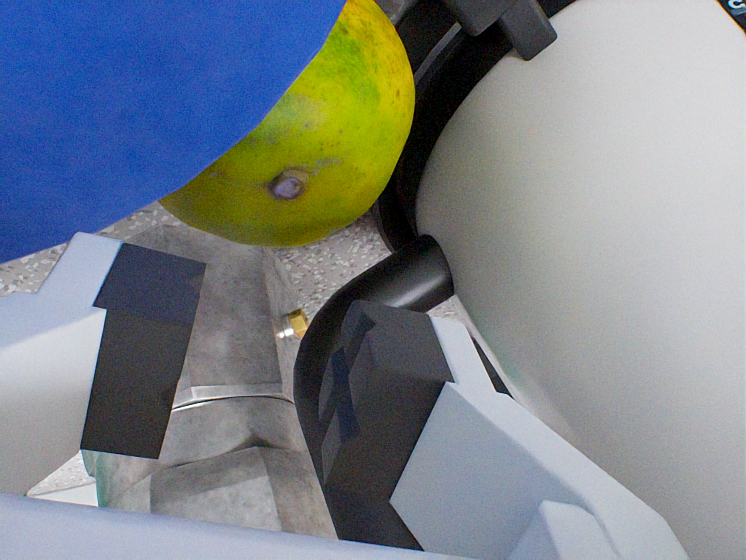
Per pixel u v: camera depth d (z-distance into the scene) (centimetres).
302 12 9.6
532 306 17.9
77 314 5.9
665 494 15.0
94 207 11.4
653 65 16.6
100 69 9.3
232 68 10.0
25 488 6.3
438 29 19.3
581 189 16.8
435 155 21.0
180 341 6.5
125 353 6.5
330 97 15.2
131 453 7.1
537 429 6.7
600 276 16.2
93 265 6.8
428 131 21.2
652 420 15.1
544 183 17.5
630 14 17.4
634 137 16.2
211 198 16.2
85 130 10.1
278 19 9.6
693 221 15.0
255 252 26.6
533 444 6.4
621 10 17.5
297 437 23.7
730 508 13.8
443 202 20.9
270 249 28.3
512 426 6.6
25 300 5.9
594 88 17.1
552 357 17.5
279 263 29.0
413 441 7.5
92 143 10.3
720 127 15.4
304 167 15.9
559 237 17.1
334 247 29.8
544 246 17.4
